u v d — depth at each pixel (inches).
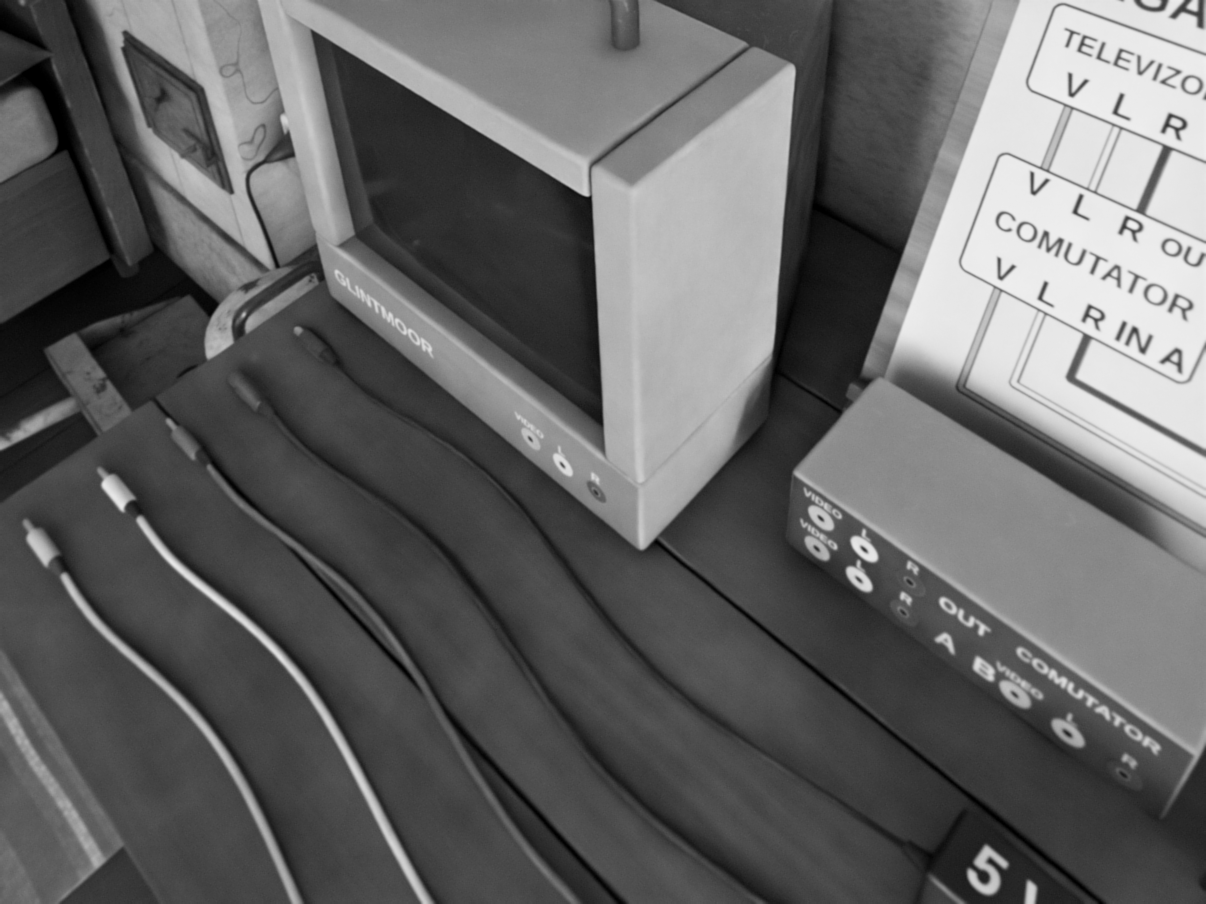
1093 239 23.72
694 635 23.84
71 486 27.48
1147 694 19.87
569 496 26.60
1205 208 22.27
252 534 26.21
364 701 23.09
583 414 25.24
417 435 28.17
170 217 70.41
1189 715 19.56
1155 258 22.97
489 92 21.39
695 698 22.82
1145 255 23.08
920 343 26.51
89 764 22.37
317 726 22.74
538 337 24.77
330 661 23.77
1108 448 23.96
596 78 21.58
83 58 63.62
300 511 26.63
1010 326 25.07
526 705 22.87
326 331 31.01
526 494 26.70
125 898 45.91
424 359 28.89
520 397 25.85
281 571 25.44
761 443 27.50
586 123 20.51
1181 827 20.61
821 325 30.34
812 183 29.67
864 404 24.99
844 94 32.35
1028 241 24.61
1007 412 25.31
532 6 23.70
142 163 70.90
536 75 21.75
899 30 29.94
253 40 55.72
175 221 70.02
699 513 26.09
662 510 24.98
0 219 64.46
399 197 26.27
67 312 71.70
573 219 21.71
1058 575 21.67
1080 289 24.00
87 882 46.43
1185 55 22.22
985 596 21.41
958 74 29.25
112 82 67.79
